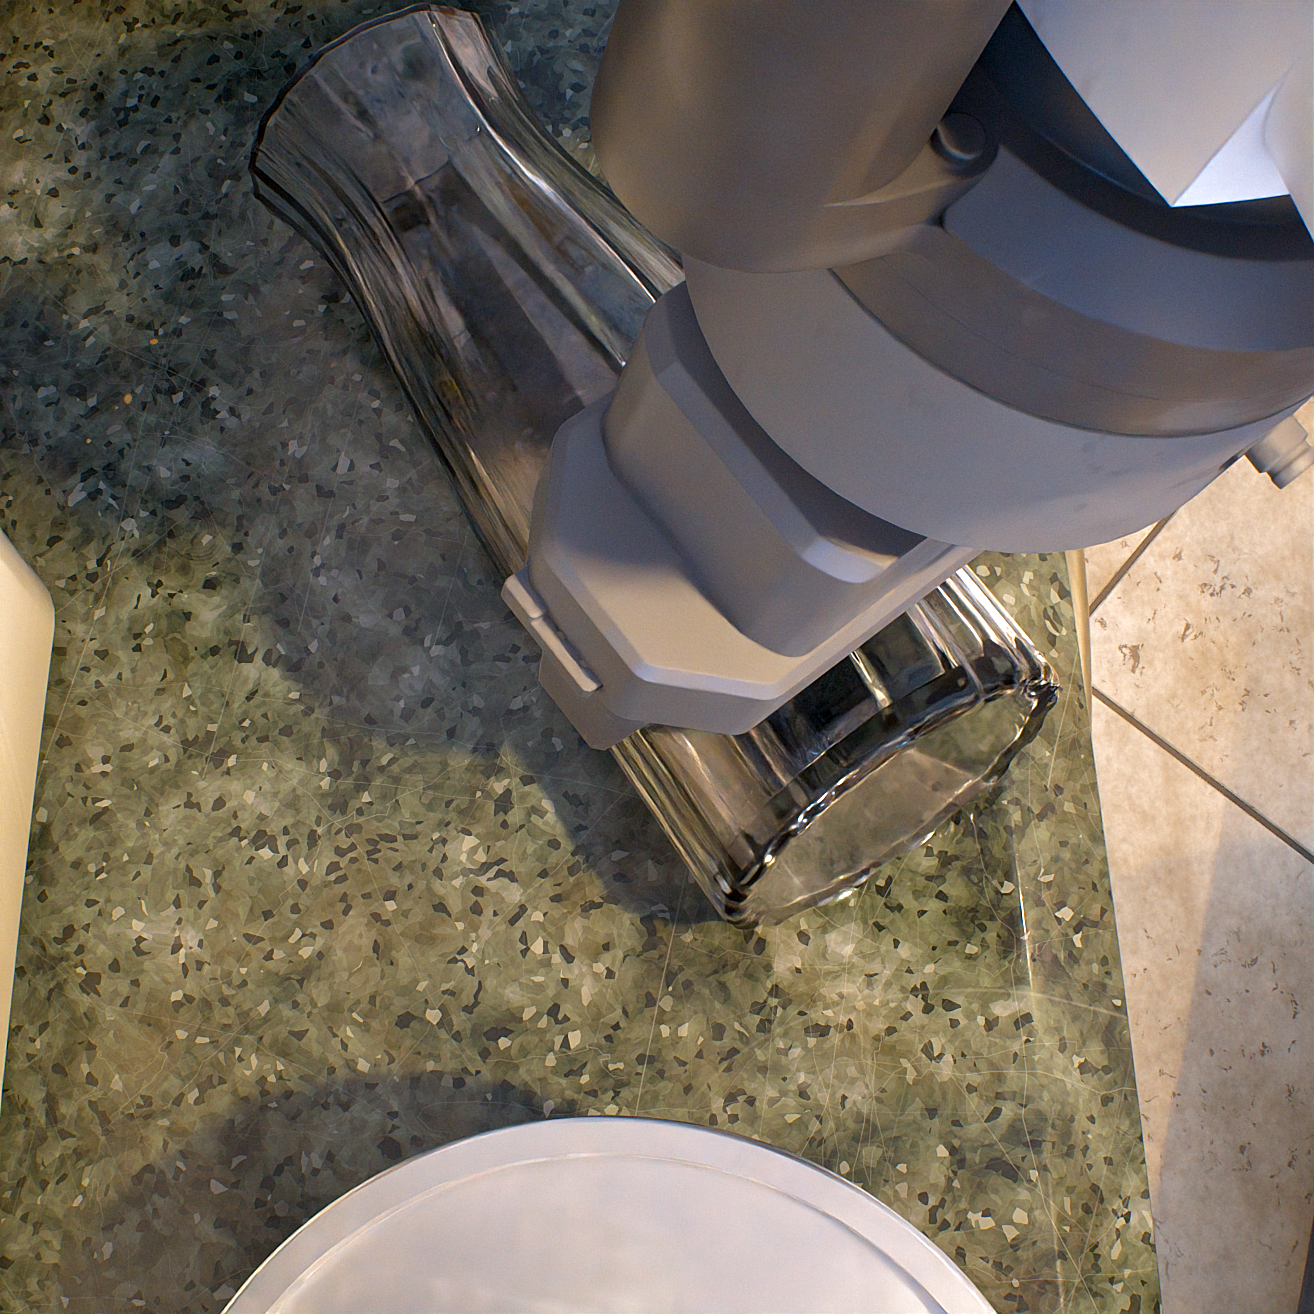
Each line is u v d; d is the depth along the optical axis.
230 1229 0.440
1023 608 0.474
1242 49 0.171
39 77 0.537
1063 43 0.197
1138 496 0.263
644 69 0.198
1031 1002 0.441
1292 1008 1.324
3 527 0.497
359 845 0.464
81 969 0.461
